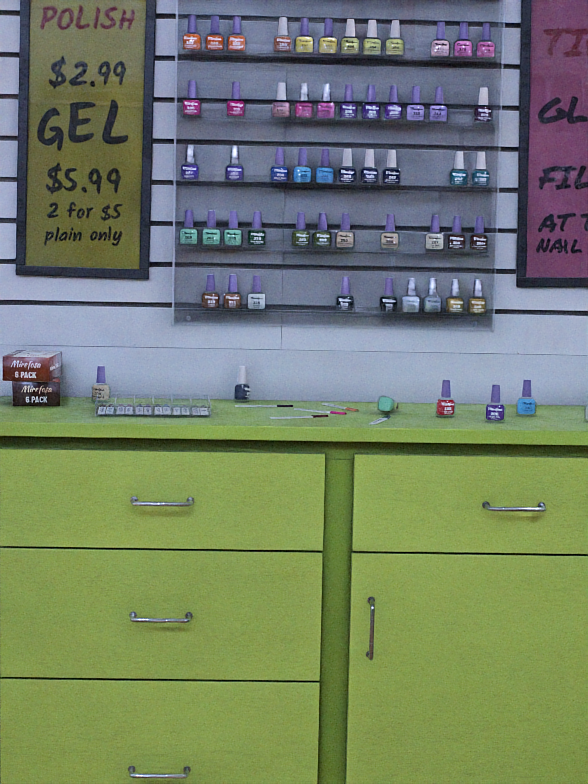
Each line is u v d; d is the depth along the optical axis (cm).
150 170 317.6
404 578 295.1
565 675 298.3
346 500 295.1
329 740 300.3
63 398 320.3
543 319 324.8
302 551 294.8
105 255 320.0
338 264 322.2
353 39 312.9
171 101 318.6
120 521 292.1
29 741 296.4
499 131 320.2
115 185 318.4
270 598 294.7
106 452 290.6
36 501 291.2
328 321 323.5
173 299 321.9
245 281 322.0
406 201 321.2
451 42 317.8
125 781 297.8
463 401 326.2
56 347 322.3
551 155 320.6
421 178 320.7
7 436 291.6
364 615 295.7
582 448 295.4
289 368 324.3
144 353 323.0
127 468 291.0
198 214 320.1
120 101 316.5
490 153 320.6
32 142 316.9
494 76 318.9
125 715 296.4
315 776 298.9
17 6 314.2
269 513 292.9
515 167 321.1
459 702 298.2
